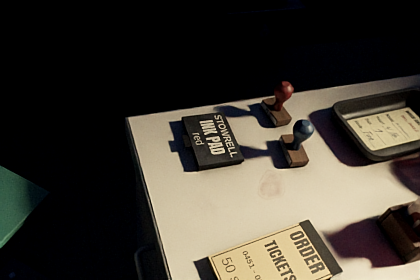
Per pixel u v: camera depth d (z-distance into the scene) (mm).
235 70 2225
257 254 459
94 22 1465
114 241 1436
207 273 448
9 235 581
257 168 563
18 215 601
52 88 1613
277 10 1963
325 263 462
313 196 542
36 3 1333
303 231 488
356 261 482
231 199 521
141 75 1746
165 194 514
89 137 1756
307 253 468
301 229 489
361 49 2531
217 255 452
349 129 602
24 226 1434
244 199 524
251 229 494
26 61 1478
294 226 491
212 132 581
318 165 582
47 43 1456
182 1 1545
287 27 2111
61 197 1533
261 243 469
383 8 2945
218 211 506
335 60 2413
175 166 547
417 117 676
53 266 1349
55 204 1509
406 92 689
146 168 539
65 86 1631
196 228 486
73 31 1460
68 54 1524
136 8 1490
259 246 466
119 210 1525
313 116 655
